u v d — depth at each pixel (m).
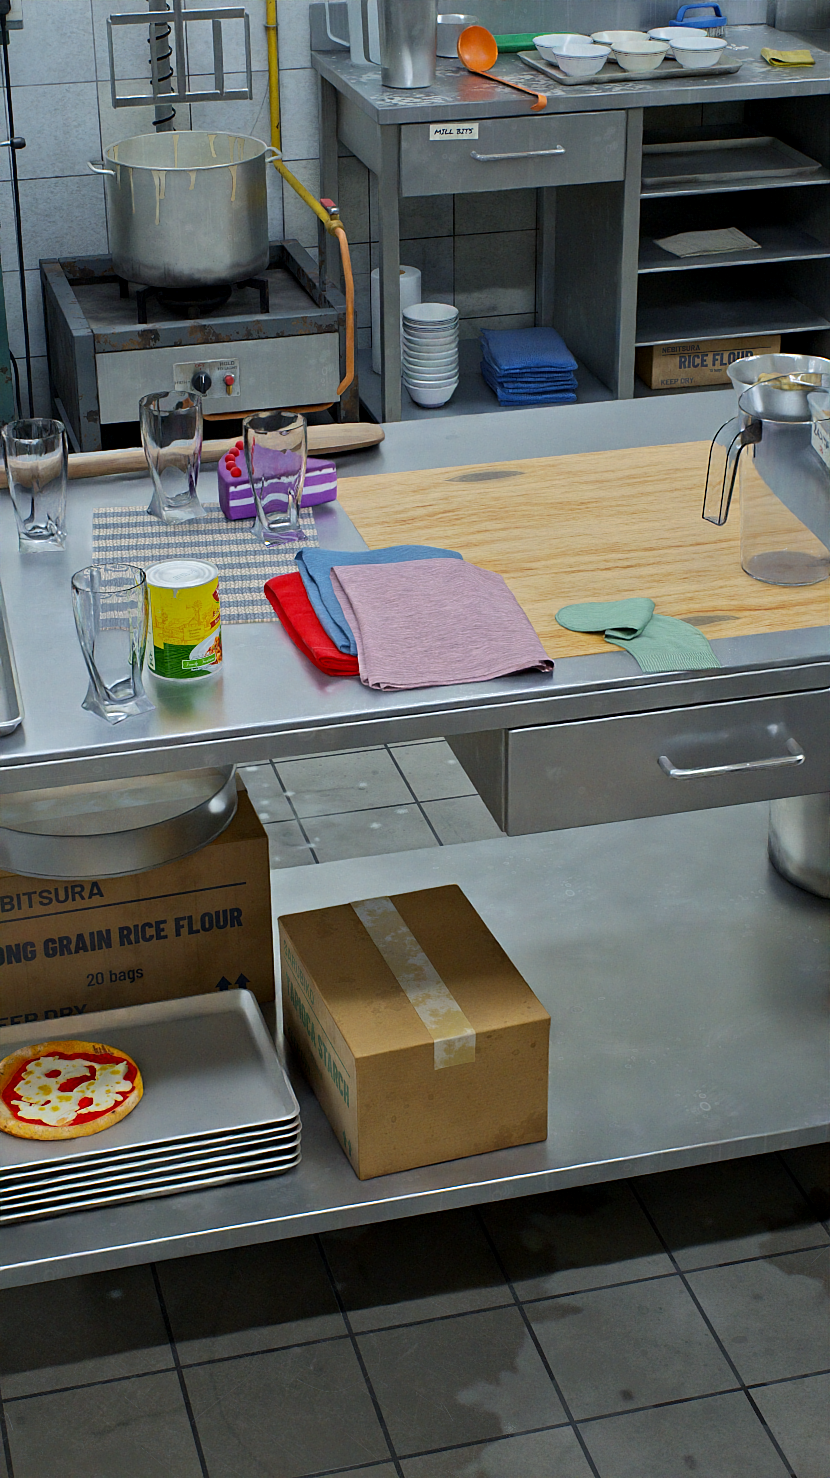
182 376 4.704
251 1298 2.719
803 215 5.153
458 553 2.536
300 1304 2.709
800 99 5.092
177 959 2.845
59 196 5.104
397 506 2.727
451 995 2.616
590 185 5.091
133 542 2.630
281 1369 2.613
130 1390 2.585
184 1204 2.560
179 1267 2.769
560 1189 2.623
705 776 2.340
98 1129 2.563
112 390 4.681
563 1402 2.562
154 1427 2.534
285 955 2.767
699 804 2.403
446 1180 2.593
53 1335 2.666
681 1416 2.541
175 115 5.092
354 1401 2.566
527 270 5.463
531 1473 2.468
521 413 3.017
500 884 3.164
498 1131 2.626
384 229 4.703
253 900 2.840
